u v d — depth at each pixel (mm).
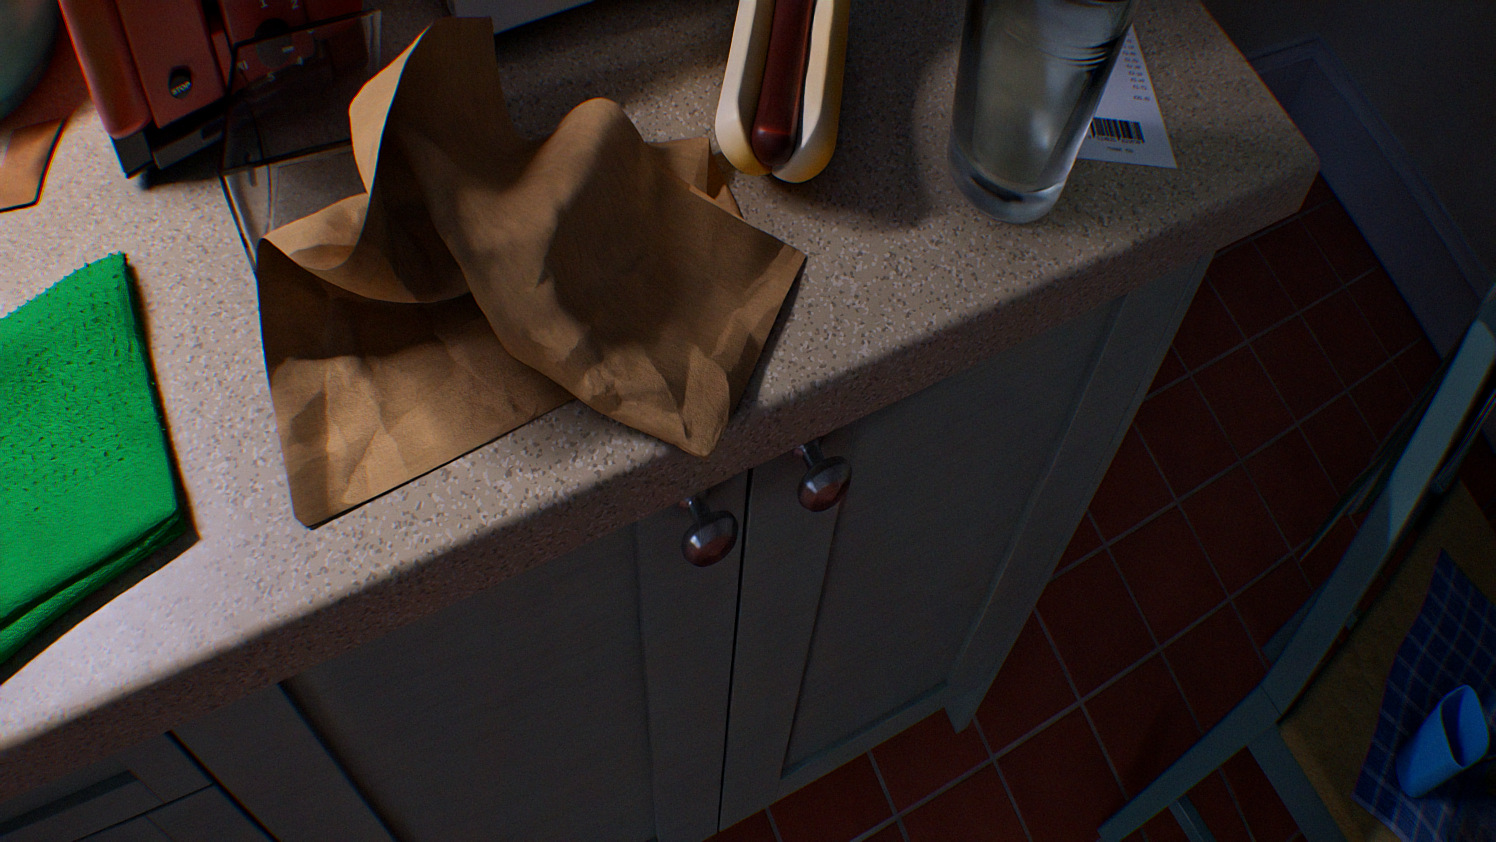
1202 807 1322
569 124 499
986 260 528
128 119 484
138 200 516
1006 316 525
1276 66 1806
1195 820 1117
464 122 502
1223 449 1596
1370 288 1792
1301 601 1476
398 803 712
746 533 653
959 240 533
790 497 645
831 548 750
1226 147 585
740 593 713
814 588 764
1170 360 1671
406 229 452
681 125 558
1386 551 730
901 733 1356
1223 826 1309
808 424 504
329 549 431
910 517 781
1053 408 771
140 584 414
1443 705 824
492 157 500
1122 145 576
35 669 389
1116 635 1437
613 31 591
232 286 492
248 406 461
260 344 477
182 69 486
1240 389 1654
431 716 642
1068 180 559
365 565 429
